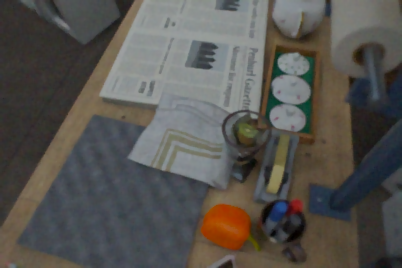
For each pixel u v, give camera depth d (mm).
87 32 2093
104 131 678
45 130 1731
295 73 779
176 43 823
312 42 869
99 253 537
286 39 877
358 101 363
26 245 546
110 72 764
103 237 551
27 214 595
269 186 568
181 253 530
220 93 723
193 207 582
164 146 646
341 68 419
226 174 604
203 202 605
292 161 621
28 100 1854
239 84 739
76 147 661
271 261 545
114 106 743
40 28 2234
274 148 649
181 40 829
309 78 783
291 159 622
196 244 562
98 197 596
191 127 655
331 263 542
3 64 2028
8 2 2415
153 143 652
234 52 802
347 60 406
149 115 727
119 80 748
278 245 486
